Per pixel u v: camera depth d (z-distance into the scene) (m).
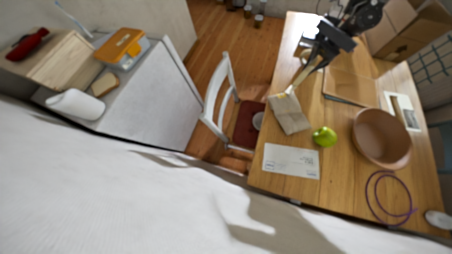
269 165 0.447
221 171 0.765
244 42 1.772
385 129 0.458
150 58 0.552
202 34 1.882
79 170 0.146
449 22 0.421
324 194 0.403
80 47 0.421
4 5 0.372
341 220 0.352
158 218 0.118
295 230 0.194
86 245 0.063
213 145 1.218
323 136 0.413
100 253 0.062
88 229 0.074
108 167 0.197
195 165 0.638
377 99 0.524
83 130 0.429
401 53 0.564
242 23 1.955
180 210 0.150
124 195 0.135
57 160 0.143
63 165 0.139
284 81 0.588
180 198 0.185
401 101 0.524
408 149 0.391
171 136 0.897
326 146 0.420
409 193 0.379
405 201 0.374
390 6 0.545
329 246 0.162
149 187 0.184
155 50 0.565
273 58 1.631
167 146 0.880
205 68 1.605
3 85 0.414
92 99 0.400
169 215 0.131
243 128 0.771
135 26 0.904
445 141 0.557
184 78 0.876
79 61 0.431
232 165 1.141
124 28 0.511
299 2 1.671
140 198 0.143
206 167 0.714
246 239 0.131
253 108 0.821
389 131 0.449
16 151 0.117
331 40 0.309
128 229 0.089
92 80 0.491
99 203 0.104
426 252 0.208
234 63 1.619
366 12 0.257
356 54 0.646
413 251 0.199
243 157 1.164
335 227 0.264
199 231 0.121
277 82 0.587
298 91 0.564
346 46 0.290
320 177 0.425
